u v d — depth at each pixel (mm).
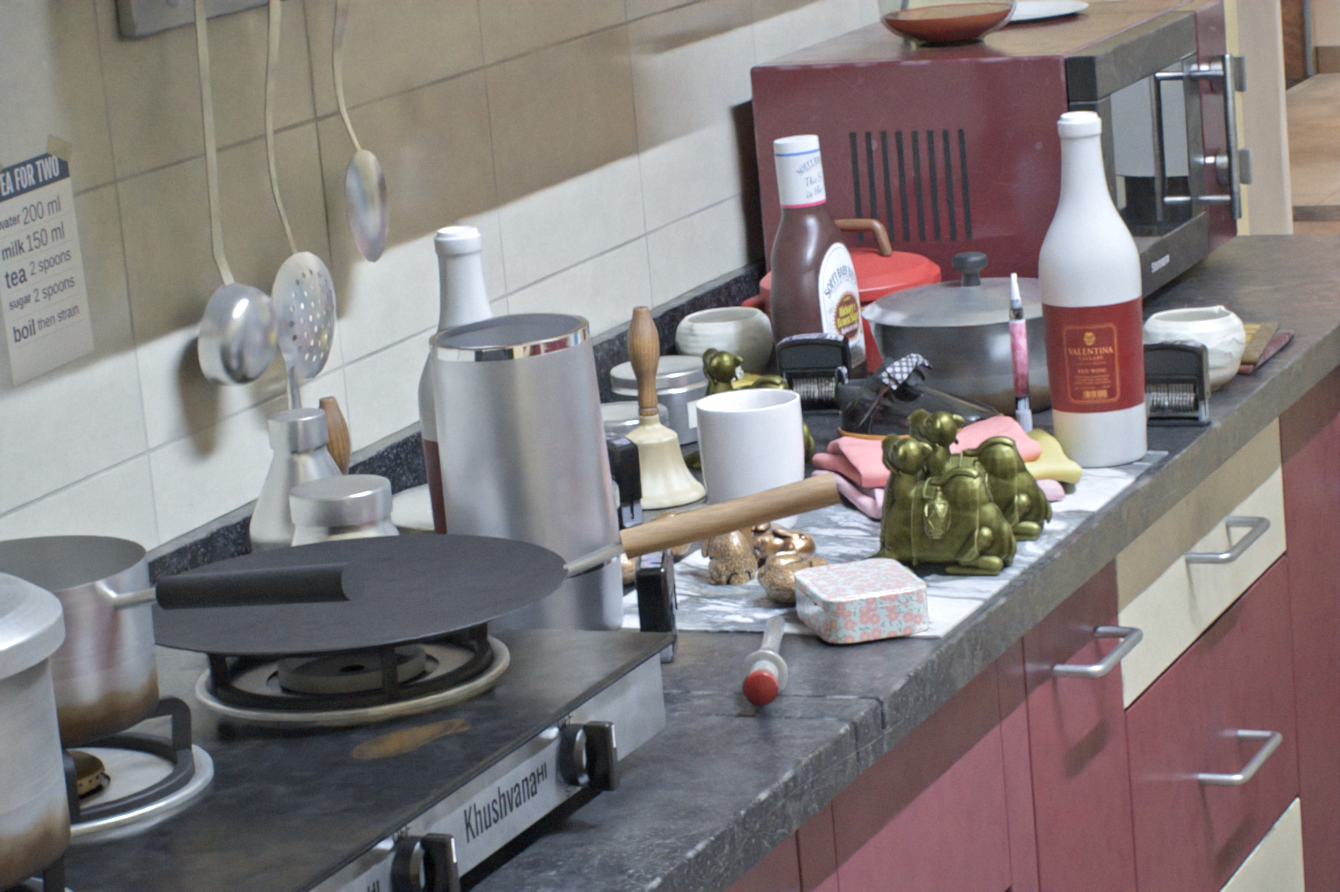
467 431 2604
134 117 2743
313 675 2301
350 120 3039
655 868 2168
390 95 3100
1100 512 2918
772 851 2392
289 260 2883
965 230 3649
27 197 2616
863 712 2445
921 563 2769
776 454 2893
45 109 2637
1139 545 3109
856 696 2479
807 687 2510
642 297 3557
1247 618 3413
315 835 2026
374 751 2169
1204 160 3902
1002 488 2834
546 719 2209
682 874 2178
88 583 2196
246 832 2042
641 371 3070
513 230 3308
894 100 3648
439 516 2754
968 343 3257
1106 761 3030
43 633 1844
